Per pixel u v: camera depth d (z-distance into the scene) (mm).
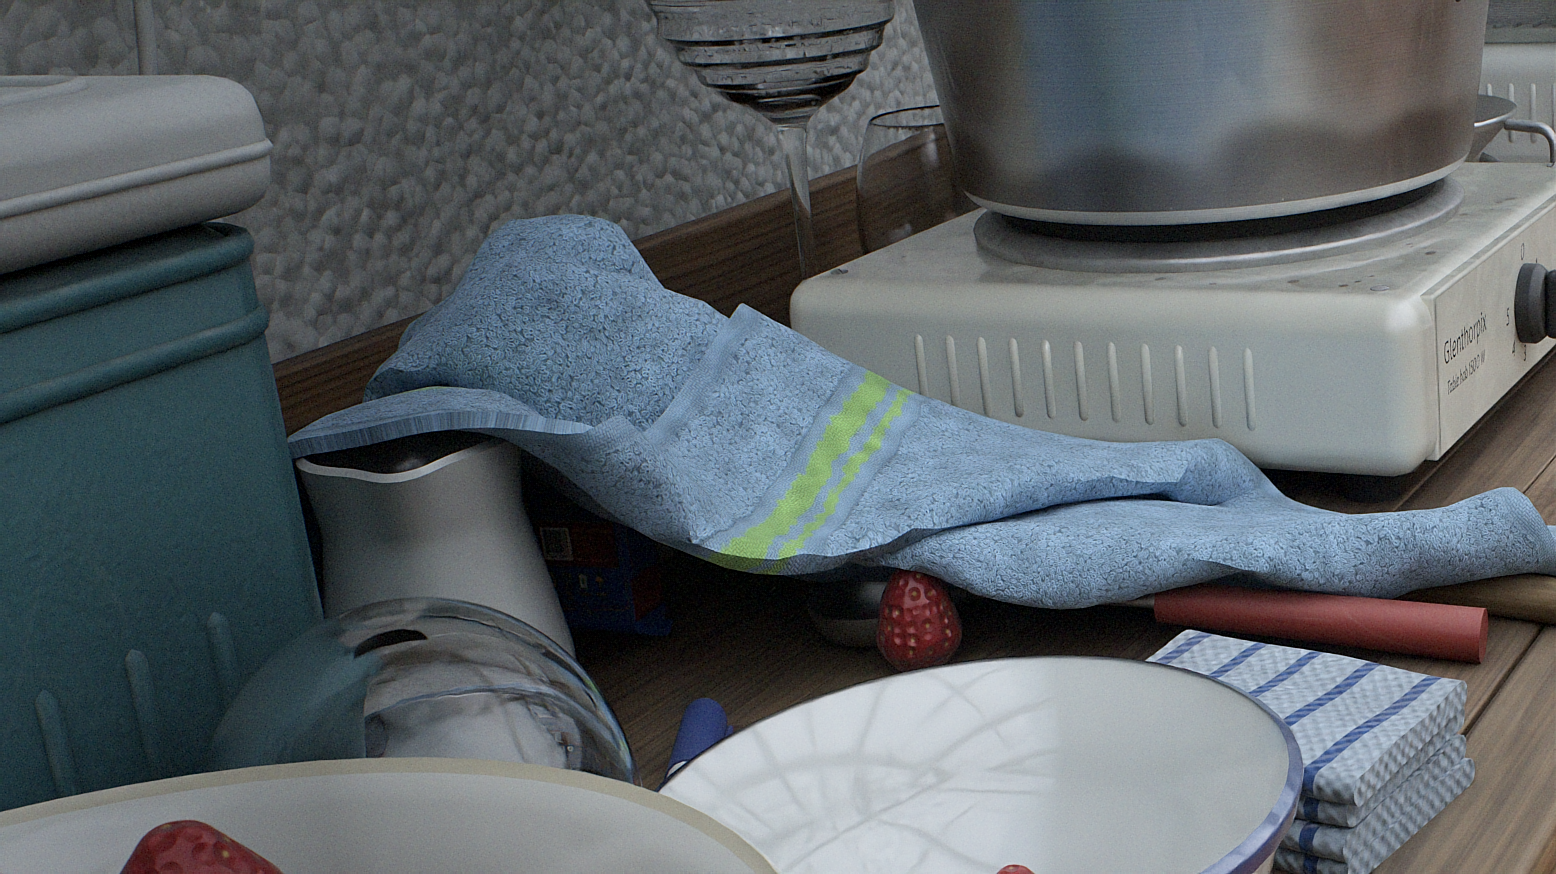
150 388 447
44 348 424
